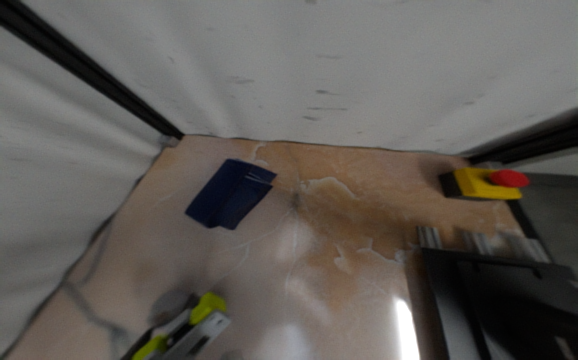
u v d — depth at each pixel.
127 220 0.280
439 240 0.231
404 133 0.286
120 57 0.203
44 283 0.218
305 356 0.187
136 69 0.218
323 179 0.311
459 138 0.285
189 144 0.371
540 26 0.128
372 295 0.215
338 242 0.251
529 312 0.158
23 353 0.196
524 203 0.939
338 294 0.217
